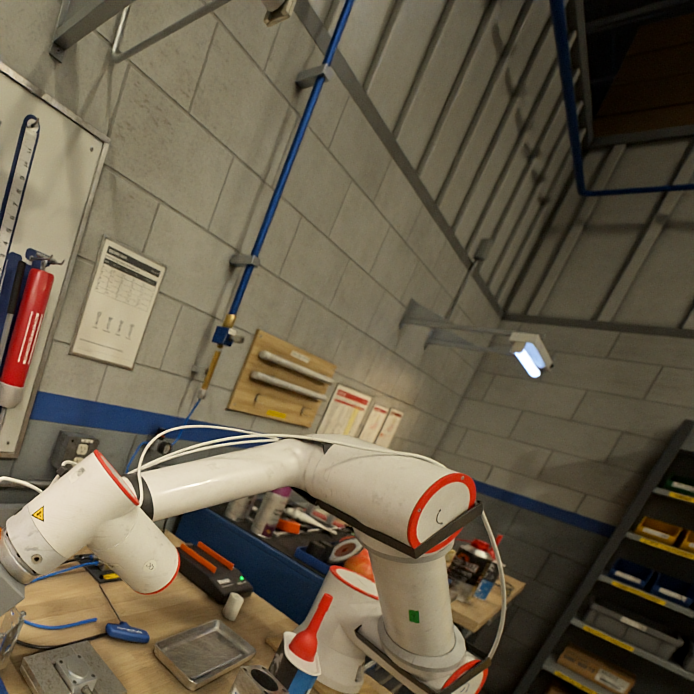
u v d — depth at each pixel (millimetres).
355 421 2094
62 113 810
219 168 1090
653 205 2422
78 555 1073
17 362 874
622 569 2299
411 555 544
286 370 1573
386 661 757
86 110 852
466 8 1487
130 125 915
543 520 2597
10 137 775
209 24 935
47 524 445
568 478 2537
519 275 2835
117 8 654
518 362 2761
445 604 629
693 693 2121
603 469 2438
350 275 1614
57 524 443
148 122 936
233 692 625
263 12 1001
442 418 2880
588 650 2391
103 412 1159
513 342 1659
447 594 626
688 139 2353
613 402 2437
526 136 2070
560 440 2580
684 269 2314
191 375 1308
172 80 933
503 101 1873
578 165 2327
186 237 1108
